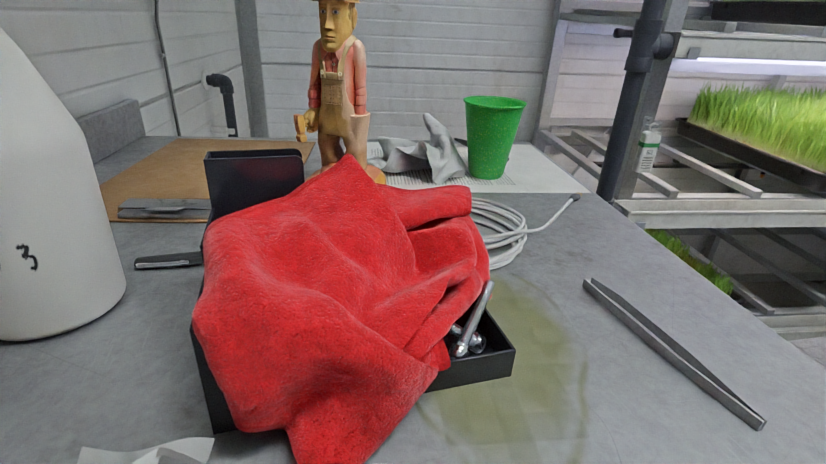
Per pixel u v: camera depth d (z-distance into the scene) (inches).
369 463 8.45
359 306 8.81
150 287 13.41
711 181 70.93
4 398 9.47
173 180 21.38
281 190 11.14
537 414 9.64
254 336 7.45
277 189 11.10
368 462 8.47
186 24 37.53
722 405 10.13
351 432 8.11
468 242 10.53
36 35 20.32
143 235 16.41
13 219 9.67
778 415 9.93
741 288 54.00
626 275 15.24
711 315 13.31
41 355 10.66
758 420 9.44
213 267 8.14
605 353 11.57
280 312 7.49
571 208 20.57
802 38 33.45
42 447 8.47
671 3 34.43
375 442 8.17
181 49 36.48
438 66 58.85
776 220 41.04
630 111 35.50
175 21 35.34
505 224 18.34
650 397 10.26
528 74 60.47
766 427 9.61
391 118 61.37
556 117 61.26
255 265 8.39
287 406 8.10
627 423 9.56
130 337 11.36
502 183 23.30
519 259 15.95
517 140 64.65
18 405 9.32
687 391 10.47
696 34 32.55
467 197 11.70
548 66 57.33
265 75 57.27
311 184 10.70
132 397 9.63
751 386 10.71
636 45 33.53
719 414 9.89
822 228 73.57
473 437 9.05
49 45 21.16
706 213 39.79
